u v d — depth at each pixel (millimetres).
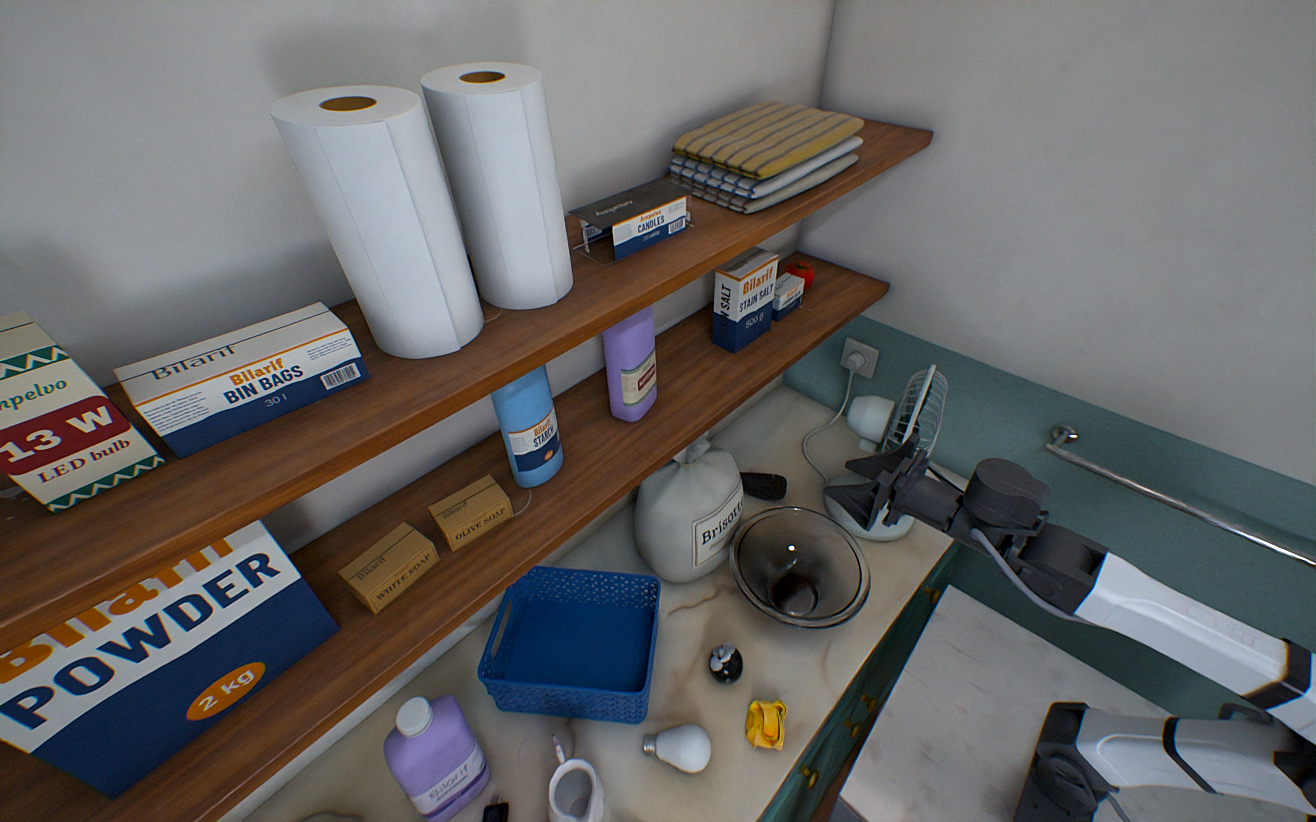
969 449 1340
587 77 797
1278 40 796
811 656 1080
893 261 1246
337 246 546
